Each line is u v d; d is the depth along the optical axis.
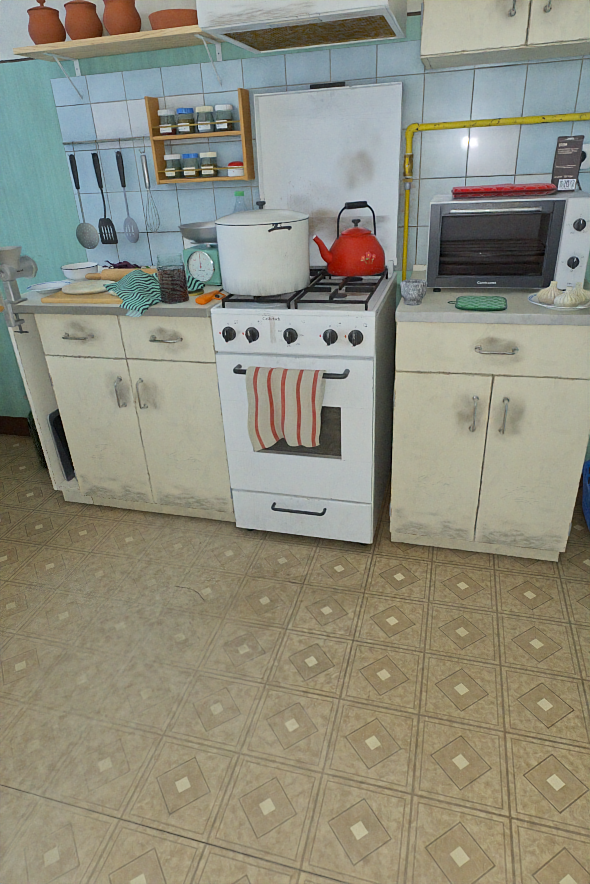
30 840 1.177
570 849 1.111
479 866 1.093
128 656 1.604
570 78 1.690
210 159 2.075
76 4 1.827
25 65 2.110
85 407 2.034
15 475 2.590
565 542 1.763
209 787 1.257
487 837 1.138
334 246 1.859
